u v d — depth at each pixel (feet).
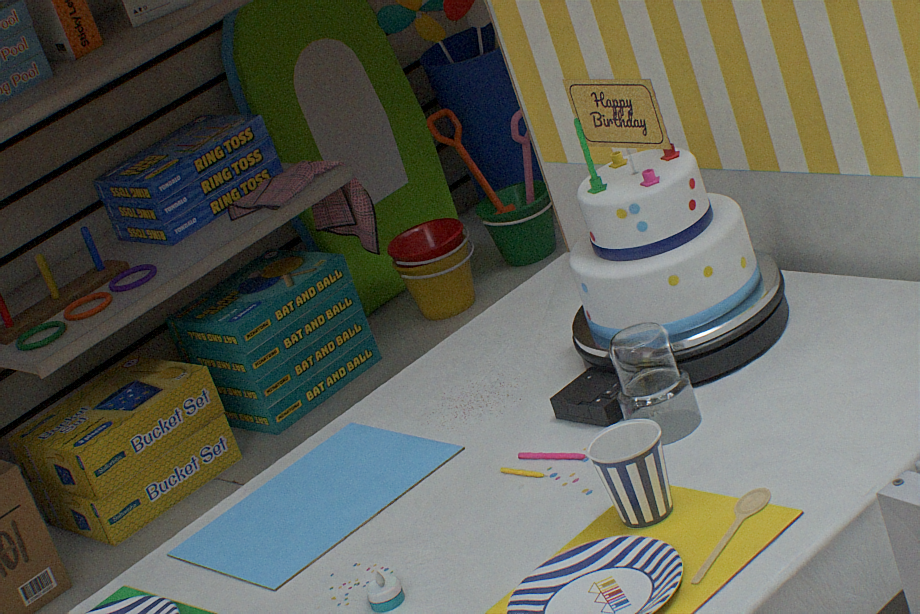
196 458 13.537
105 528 13.173
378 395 8.931
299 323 13.961
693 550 6.960
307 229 15.015
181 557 8.146
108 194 13.909
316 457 8.549
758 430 7.573
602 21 8.899
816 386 7.723
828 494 7.022
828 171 8.399
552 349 8.765
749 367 8.035
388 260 15.310
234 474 13.590
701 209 8.057
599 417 7.954
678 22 8.586
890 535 6.308
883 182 8.224
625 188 8.021
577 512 7.472
